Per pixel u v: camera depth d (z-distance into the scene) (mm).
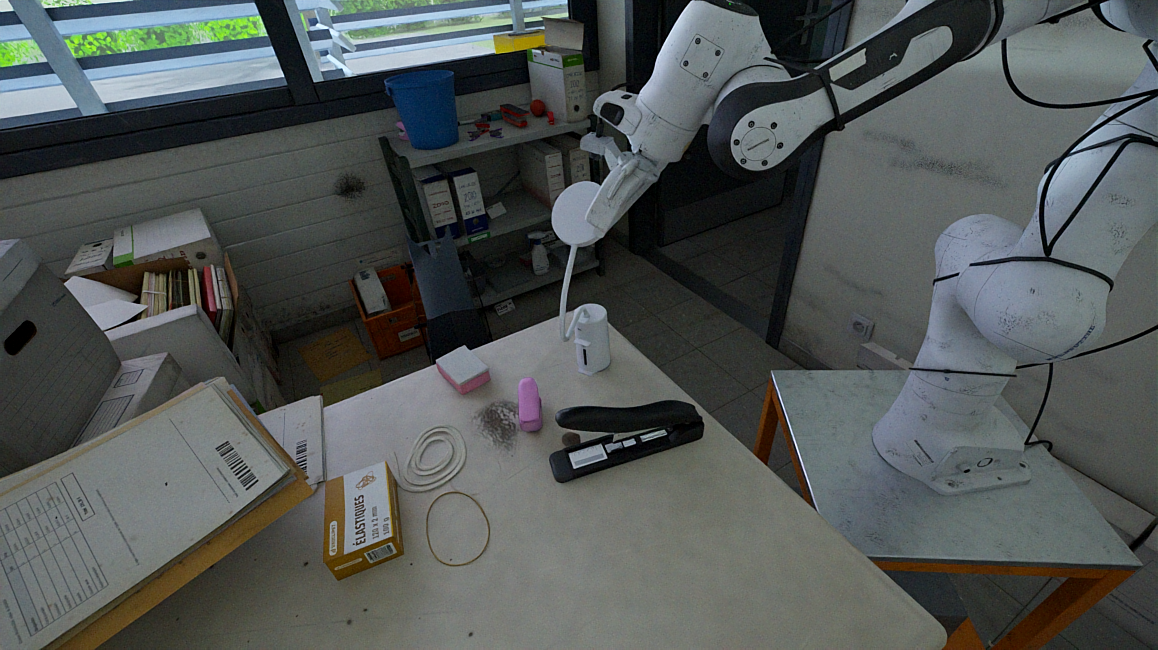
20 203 1614
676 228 2736
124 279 1446
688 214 2730
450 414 850
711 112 592
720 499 684
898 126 1304
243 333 1841
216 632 587
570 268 743
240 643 575
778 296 1887
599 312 863
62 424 893
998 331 567
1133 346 1052
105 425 940
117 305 1300
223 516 578
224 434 651
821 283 1704
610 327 1019
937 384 704
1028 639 818
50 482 586
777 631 548
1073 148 488
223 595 622
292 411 874
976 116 1147
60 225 1691
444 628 574
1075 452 1217
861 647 531
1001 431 738
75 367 955
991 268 593
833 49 1369
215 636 583
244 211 1946
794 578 593
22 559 528
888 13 1229
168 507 581
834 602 568
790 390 957
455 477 743
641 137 606
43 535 546
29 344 868
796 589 583
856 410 905
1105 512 1107
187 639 583
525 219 2171
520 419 777
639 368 912
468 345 1498
